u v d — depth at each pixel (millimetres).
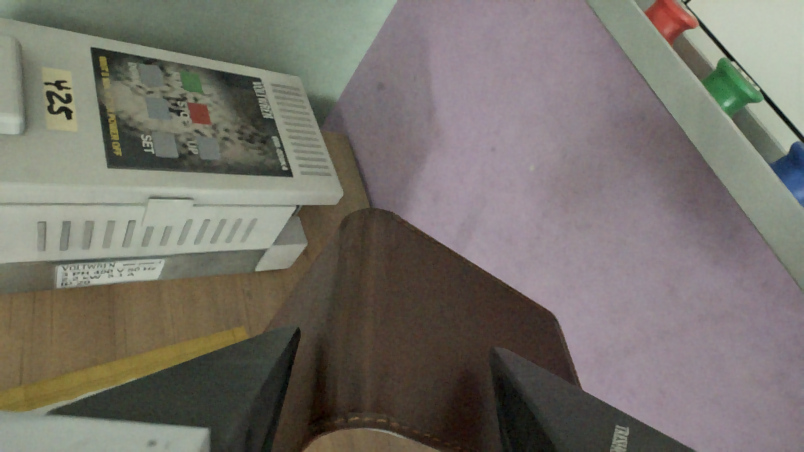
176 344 326
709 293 261
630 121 299
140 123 271
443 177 438
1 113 219
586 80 324
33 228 246
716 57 249
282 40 502
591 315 316
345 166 523
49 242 260
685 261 271
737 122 237
